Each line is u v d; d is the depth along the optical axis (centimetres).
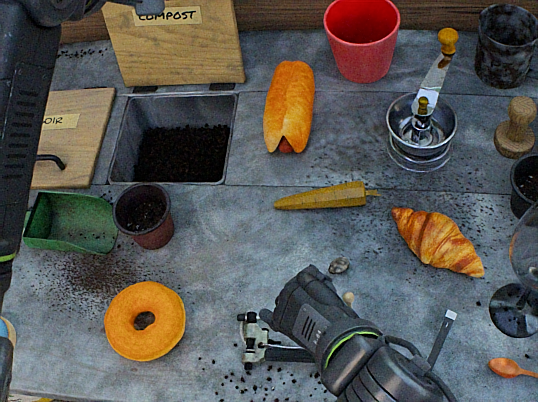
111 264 88.5
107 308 85.9
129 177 102.0
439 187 82.1
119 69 103.6
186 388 79.0
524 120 75.1
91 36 107.4
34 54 40.6
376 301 77.9
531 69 83.9
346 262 79.1
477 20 89.3
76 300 87.5
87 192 94.5
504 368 70.9
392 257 79.7
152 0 40.9
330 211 84.3
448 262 75.6
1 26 37.7
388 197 83.2
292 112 85.9
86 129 98.0
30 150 43.9
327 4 92.9
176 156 103.8
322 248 82.4
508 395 69.6
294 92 87.2
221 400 77.1
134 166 103.0
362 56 84.7
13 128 41.1
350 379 52.5
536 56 87.0
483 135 83.7
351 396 50.3
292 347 76.3
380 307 77.5
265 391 76.6
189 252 86.5
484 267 76.3
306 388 75.7
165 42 92.7
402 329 75.8
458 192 81.4
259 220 86.1
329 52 95.3
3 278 44.3
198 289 84.0
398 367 48.1
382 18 87.8
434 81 77.9
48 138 99.1
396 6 90.5
